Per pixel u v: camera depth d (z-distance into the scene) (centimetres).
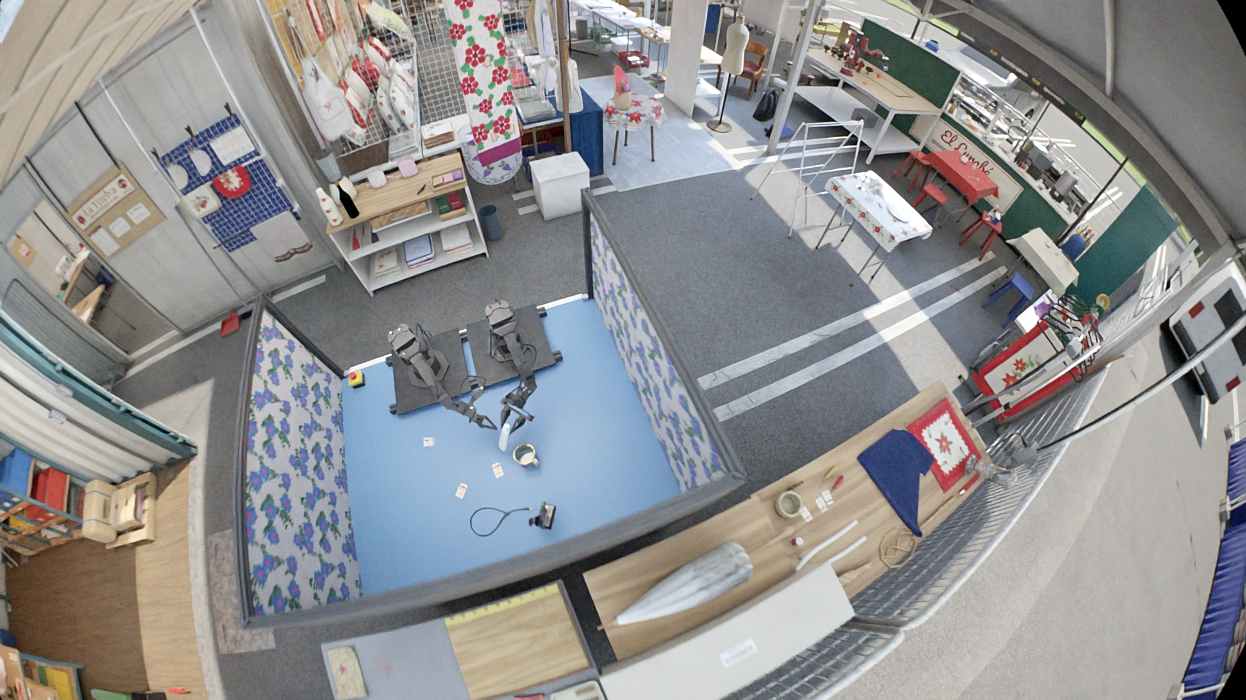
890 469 154.3
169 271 233.3
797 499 146.2
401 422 170.5
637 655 109.4
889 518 143.1
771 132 440.9
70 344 195.2
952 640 166.0
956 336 291.0
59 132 89.4
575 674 118.9
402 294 306.9
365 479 155.5
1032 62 140.1
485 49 220.4
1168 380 59.3
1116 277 229.4
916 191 409.5
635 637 114.5
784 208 369.5
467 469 160.4
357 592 126.2
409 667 116.8
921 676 157.4
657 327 114.8
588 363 188.1
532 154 386.3
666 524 130.6
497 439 167.8
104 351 232.4
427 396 172.8
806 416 253.8
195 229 224.6
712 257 329.3
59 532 131.1
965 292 320.3
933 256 345.3
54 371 99.6
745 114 479.9
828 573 110.5
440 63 605.0
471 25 201.7
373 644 120.0
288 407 127.6
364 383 179.4
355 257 268.4
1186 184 61.5
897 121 461.1
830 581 109.1
